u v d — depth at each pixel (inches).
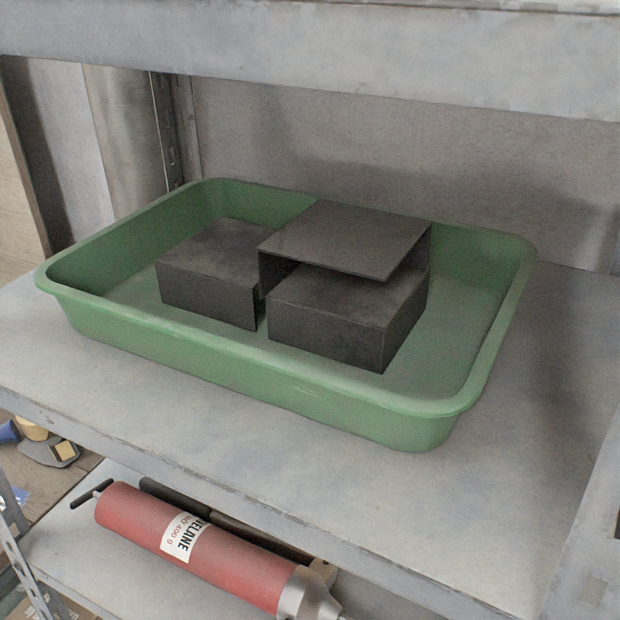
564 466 15.82
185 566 25.95
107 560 27.56
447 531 14.20
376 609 25.42
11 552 27.69
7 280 46.18
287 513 14.71
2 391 19.11
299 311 19.12
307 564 26.74
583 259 27.52
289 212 26.17
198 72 9.33
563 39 6.75
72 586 26.51
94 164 40.12
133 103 31.22
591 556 10.45
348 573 26.84
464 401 14.58
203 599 25.91
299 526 14.72
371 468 15.86
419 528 14.29
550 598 11.52
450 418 15.46
